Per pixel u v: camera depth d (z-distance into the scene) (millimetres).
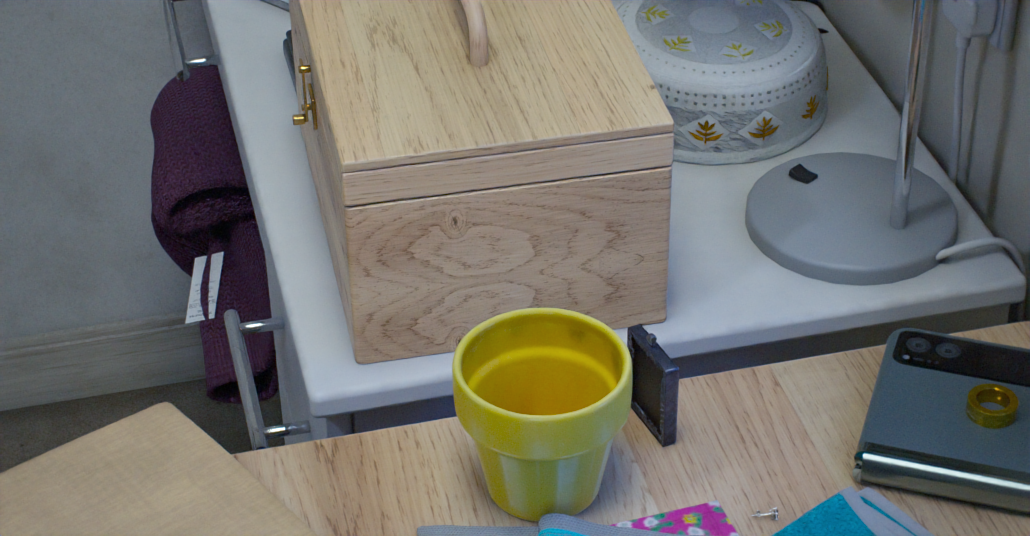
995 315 1436
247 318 1935
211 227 1986
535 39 1358
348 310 1331
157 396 2464
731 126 1501
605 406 1132
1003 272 1406
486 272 1308
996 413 1211
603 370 1197
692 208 1474
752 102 1495
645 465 1233
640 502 1206
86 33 2206
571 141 1263
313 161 1474
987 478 1186
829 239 1410
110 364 2446
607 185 1288
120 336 2426
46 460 1237
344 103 1293
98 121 2271
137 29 2218
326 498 1212
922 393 1245
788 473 1226
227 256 1986
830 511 1169
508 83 1311
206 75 2005
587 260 1319
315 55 1344
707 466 1231
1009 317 1492
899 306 1384
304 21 1383
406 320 1316
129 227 2360
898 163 1389
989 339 1330
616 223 1307
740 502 1205
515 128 1267
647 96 1297
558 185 1280
